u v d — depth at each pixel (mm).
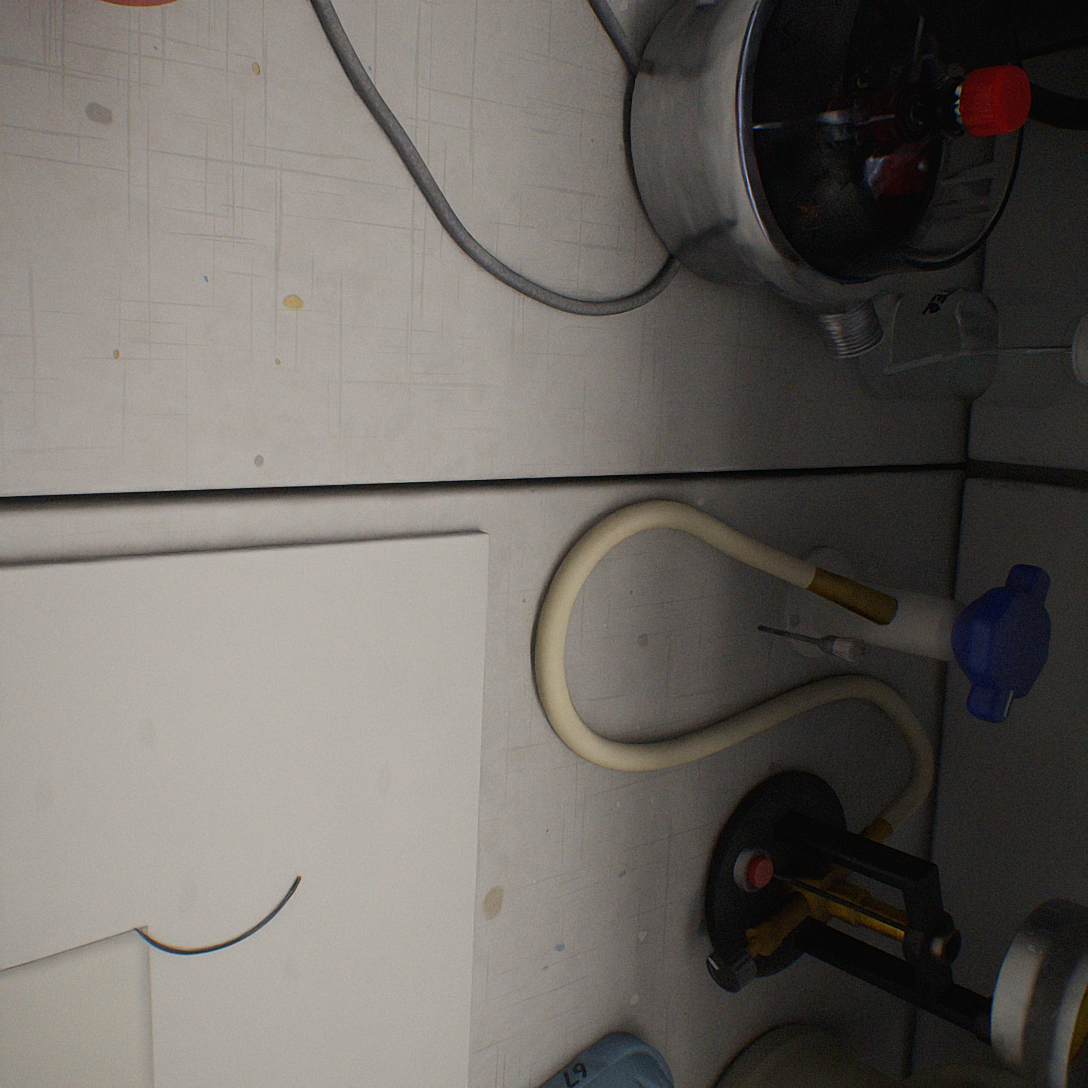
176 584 306
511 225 367
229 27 302
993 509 532
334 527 341
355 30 325
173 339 303
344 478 341
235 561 316
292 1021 346
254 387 319
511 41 358
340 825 348
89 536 296
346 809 349
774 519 468
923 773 521
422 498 359
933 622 438
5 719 283
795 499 475
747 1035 500
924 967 434
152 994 317
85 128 283
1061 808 515
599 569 410
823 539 490
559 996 424
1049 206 506
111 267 291
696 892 466
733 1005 491
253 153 311
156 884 314
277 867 336
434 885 374
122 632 299
